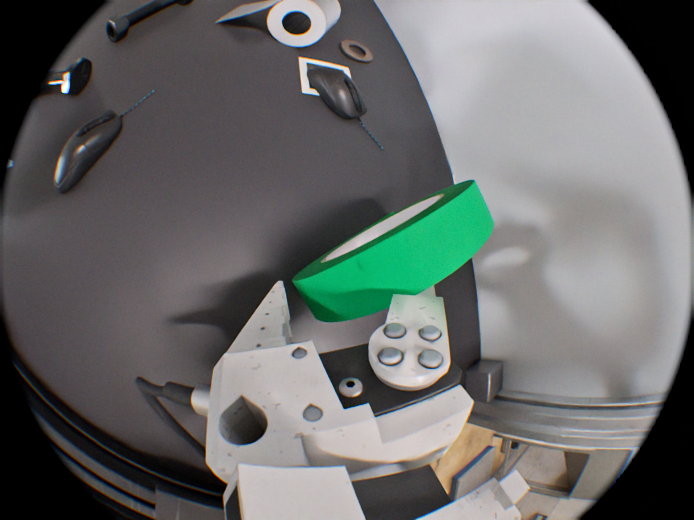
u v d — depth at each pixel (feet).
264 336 0.265
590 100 0.360
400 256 0.292
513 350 0.757
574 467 2.311
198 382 0.438
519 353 0.731
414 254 0.291
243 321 0.517
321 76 0.665
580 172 0.483
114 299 0.371
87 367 0.291
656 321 0.233
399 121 0.872
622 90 0.222
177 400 0.195
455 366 0.197
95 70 0.307
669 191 0.172
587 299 0.498
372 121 0.801
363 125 0.767
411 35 0.966
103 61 0.319
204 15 0.528
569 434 0.382
